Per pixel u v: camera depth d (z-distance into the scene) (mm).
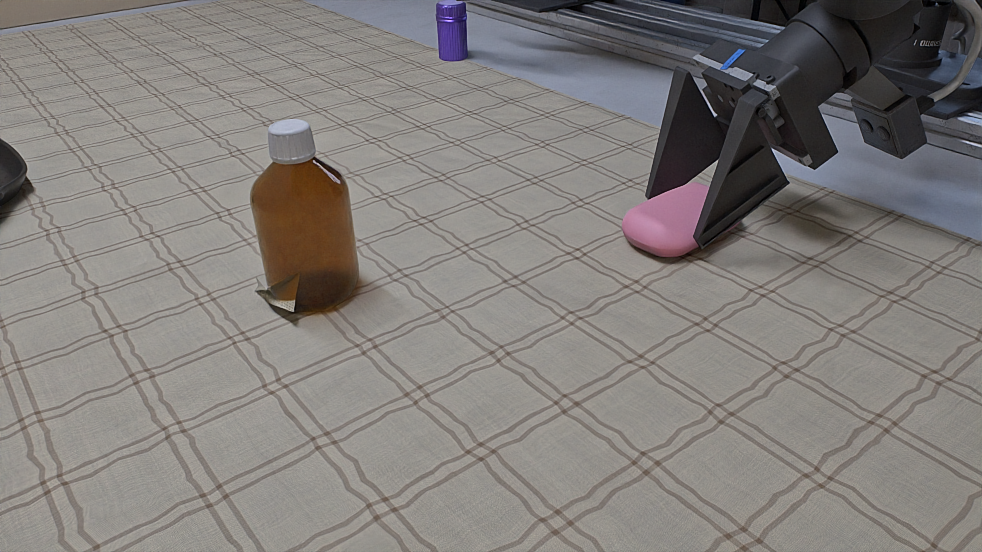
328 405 414
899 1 471
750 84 491
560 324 473
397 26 1108
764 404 407
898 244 547
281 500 358
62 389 430
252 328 476
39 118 806
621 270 525
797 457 374
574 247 553
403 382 429
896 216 583
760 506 349
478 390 422
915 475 363
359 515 349
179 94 864
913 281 506
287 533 342
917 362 434
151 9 1232
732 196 516
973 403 405
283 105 826
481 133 745
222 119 793
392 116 789
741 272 520
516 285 512
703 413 402
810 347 448
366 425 400
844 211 592
